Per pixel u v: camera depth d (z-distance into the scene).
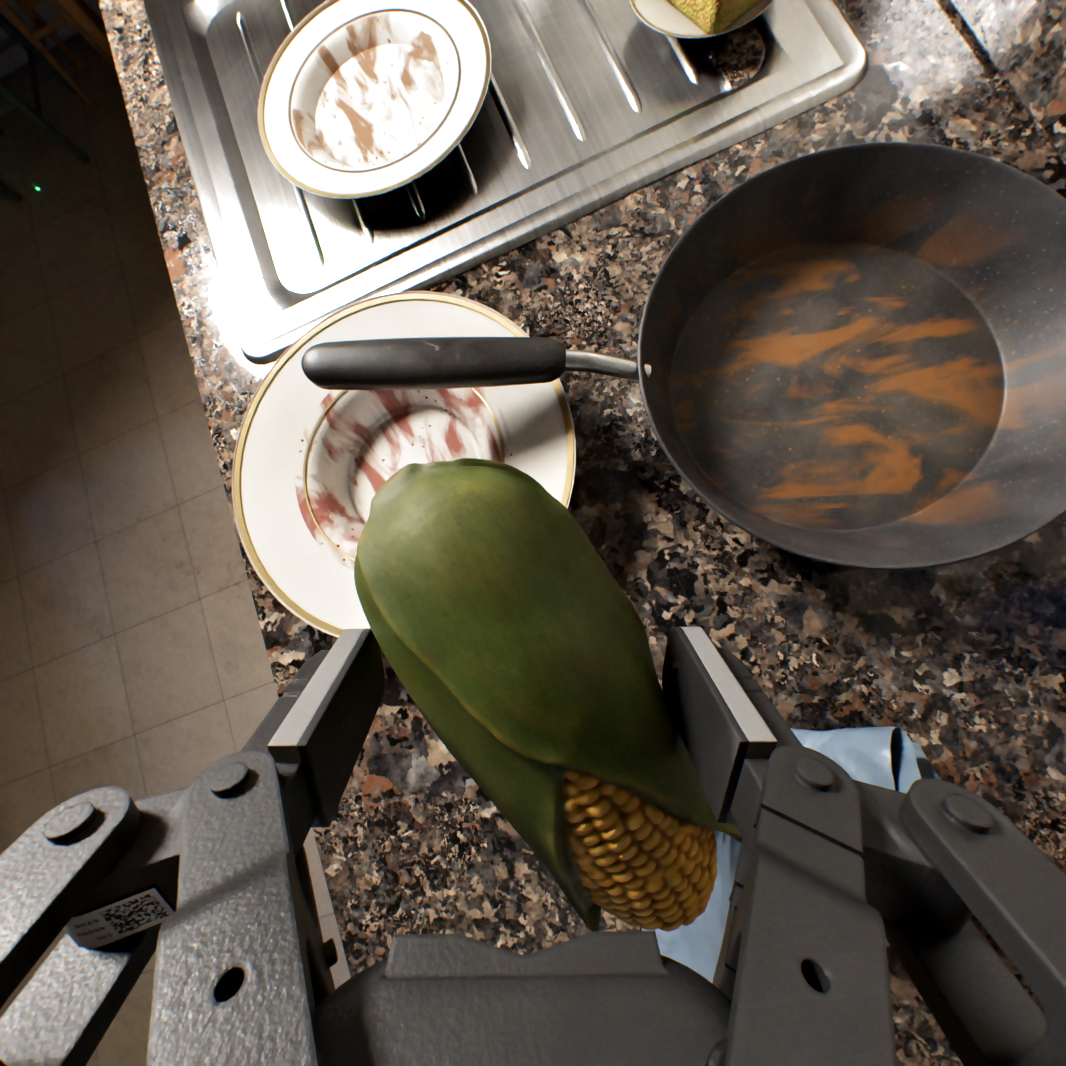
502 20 0.341
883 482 0.251
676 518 0.272
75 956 0.061
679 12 0.296
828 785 0.063
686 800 0.095
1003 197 0.228
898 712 0.241
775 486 0.260
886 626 0.246
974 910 0.053
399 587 0.085
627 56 0.320
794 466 0.259
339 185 0.322
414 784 0.278
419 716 0.282
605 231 0.302
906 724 0.239
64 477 1.478
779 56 0.294
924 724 0.238
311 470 0.285
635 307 0.292
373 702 0.105
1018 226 0.229
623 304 0.293
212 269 0.352
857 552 0.223
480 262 0.313
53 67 1.609
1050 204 0.218
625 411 0.285
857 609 0.250
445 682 0.083
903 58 0.283
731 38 0.304
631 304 0.293
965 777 0.232
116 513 1.427
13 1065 0.051
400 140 0.333
